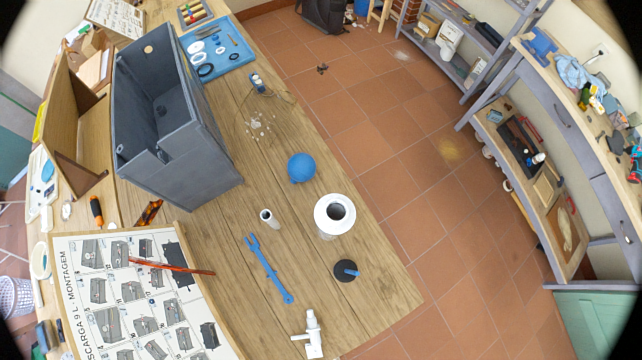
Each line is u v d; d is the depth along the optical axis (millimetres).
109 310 264
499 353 1012
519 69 835
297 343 440
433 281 1215
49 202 508
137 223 518
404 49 1824
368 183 1409
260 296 475
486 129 1280
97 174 542
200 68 675
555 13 732
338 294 479
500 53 1057
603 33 554
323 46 1799
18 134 1115
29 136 1221
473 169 1452
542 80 738
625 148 532
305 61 1733
